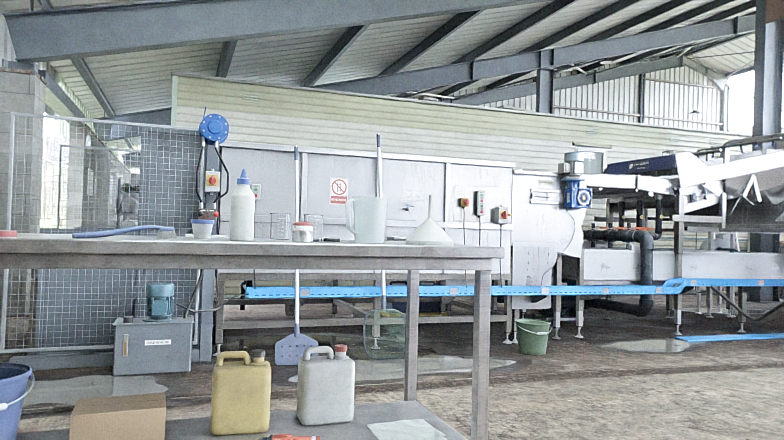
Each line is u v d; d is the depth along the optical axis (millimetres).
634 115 23809
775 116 9567
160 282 3930
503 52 15474
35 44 6095
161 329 3765
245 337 5062
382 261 1766
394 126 8617
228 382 1967
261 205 4404
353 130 8408
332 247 1684
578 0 10645
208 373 3803
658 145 10241
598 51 15860
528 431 2858
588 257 5614
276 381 3642
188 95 7662
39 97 6194
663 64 24347
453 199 4936
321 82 14047
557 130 9558
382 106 8558
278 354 4065
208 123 3994
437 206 4886
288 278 4471
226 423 1964
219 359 2011
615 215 9922
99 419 1805
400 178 4779
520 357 4559
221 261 1611
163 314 3765
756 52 9521
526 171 5136
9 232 1507
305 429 2051
